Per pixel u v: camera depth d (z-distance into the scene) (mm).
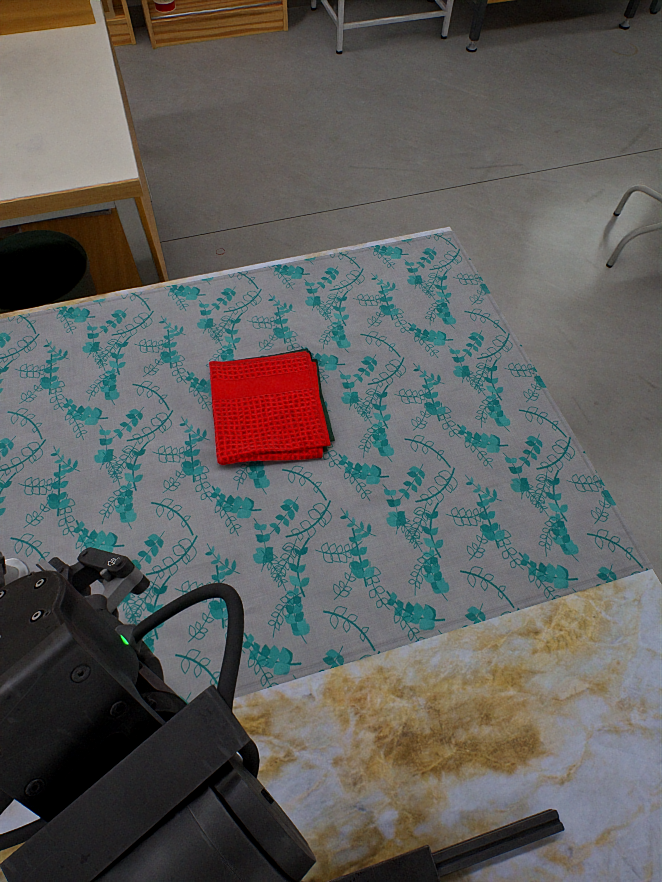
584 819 652
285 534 818
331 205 2391
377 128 2667
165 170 2492
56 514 828
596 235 2321
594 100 2806
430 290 1059
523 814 654
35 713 189
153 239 1228
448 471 872
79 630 215
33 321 1009
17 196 1031
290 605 768
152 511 833
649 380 1960
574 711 708
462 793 663
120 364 965
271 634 749
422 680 724
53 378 949
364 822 648
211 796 184
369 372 963
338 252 1107
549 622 762
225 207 2376
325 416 909
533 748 687
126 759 187
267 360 951
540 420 920
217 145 2586
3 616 223
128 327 1005
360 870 605
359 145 2600
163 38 2972
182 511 833
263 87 2825
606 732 697
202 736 189
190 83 2834
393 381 955
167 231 2299
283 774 671
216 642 743
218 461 855
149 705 246
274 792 661
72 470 864
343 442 895
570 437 905
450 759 680
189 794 188
